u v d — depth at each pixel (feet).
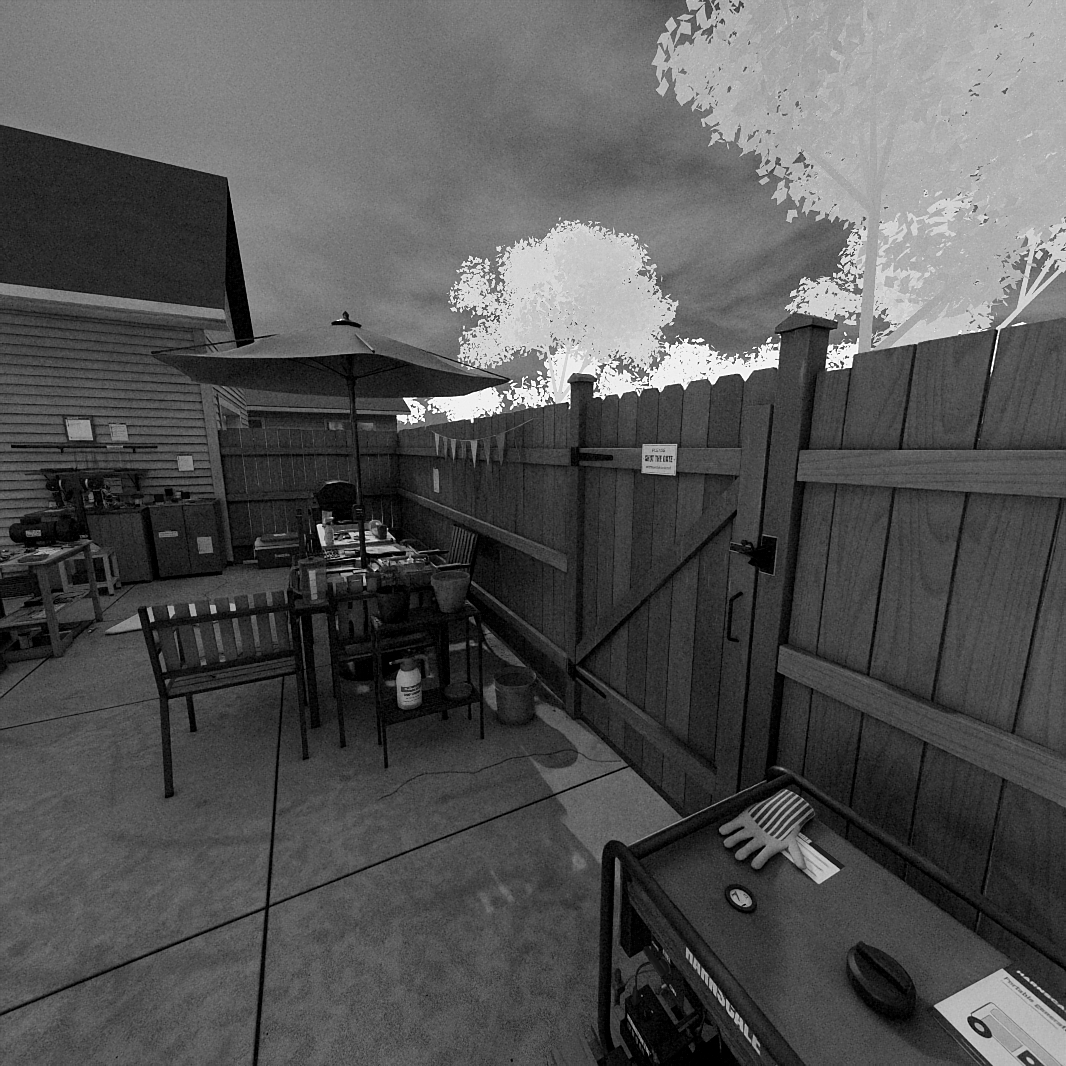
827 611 4.390
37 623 11.250
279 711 9.063
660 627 6.509
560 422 8.510
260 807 6.669
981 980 2.392
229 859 5.844
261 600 7.163
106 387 17.452
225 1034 4.138
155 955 4.773
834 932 2.619
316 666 10.905
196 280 18.029
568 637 8.651
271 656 7.490
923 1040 2.161
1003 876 3.425
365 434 21.905
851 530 4.138
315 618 13.951
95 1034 4.159
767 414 4.631
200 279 18.145
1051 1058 2.103
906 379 3.683
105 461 17.808
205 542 18.234
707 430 5.477
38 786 7.136
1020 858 3.333
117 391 17.633
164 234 19.262
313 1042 4.073
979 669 3.437
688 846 3.161
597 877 5.576
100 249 17.398
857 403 4.011
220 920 5.105
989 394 3.264
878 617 4.001
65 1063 3.976
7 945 4.900
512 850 5.943
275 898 5.340
